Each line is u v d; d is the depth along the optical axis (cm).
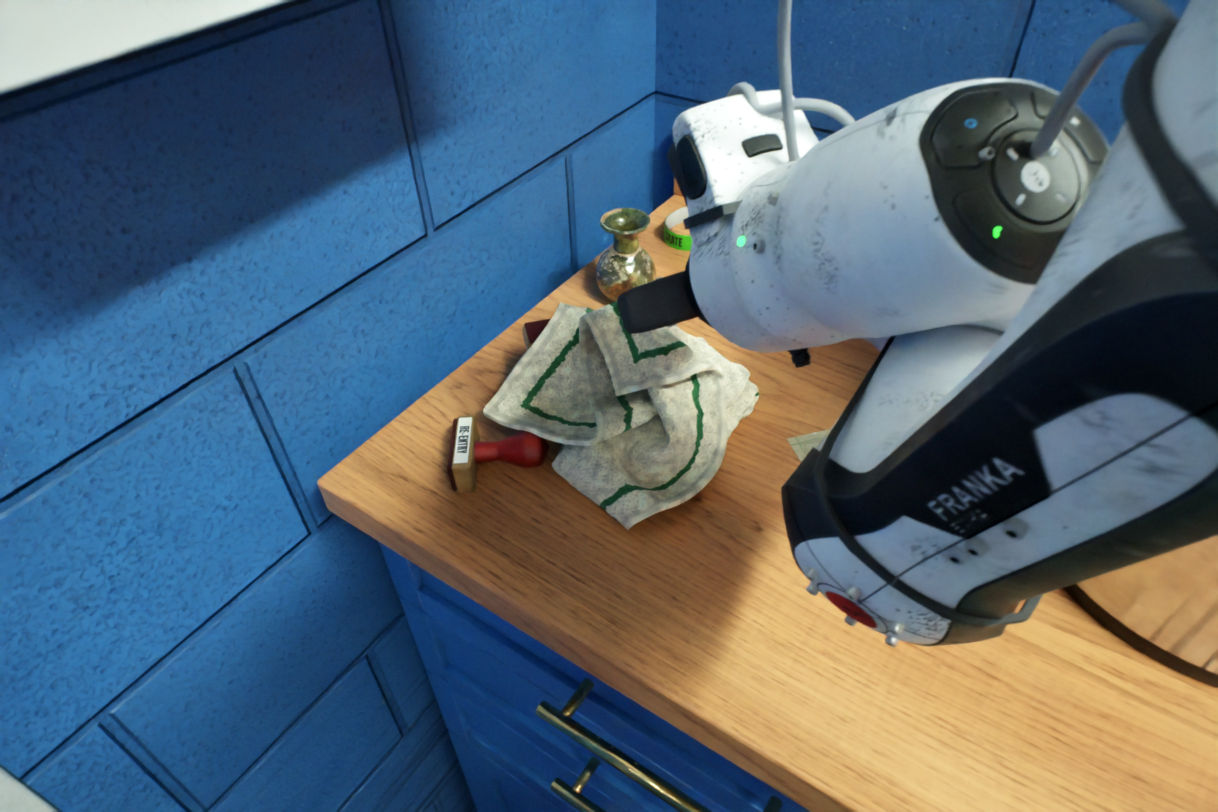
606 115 84.6
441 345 75.5
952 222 24.5
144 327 49.9
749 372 70.6
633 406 60.7
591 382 63.9
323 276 60.4
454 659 80.1
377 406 71.1
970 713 46.9
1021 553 22.3
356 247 62.1
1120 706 47.1
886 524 26.0
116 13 28.7
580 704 59.7
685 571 54.9
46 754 55.5
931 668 49.1
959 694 47.8
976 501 21.7
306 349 61.7
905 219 25.4
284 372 60.7
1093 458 17.7
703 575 54.6
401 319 69.5
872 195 26.3
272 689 73.4
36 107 40.6
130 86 44.0
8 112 39.7
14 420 45.4
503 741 87.4
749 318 36.6
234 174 51.2
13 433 45.6
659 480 59.6
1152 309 14.5
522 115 73.0
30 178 41.6
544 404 63.6
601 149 86.2
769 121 38.6
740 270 35.1
